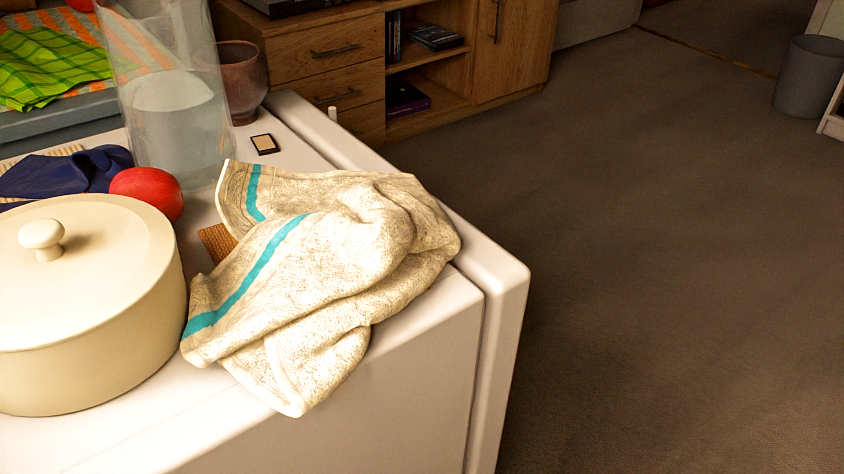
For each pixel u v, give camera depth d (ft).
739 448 4.603
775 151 8.015
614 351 5.302
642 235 6.565
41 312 1.368
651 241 6.490
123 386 1.498
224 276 1.793
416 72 8.969
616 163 7.674
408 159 7.607
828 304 5.828
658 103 8.990
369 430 1.814
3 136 2.391
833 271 6.200
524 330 5.461
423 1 6.883
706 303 5.791
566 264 6.166
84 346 1.374
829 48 8.758
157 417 1.469
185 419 1.467
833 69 8.227
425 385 1.882
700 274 6.107
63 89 2.550
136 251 1.535
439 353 1.837
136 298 1.427
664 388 5.013
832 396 4.999
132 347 1.467
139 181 1.866
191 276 1.850
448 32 7.947
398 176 2.213
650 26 11.434
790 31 11.441
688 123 8.541
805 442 4.659
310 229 1.780
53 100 2.546
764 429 4.738
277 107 2.739
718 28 11.455
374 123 7.395
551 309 5.672
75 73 2.667
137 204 1.699
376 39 6.803
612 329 5.500
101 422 1.454
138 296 1.432
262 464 1.576
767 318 5.662
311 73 6.515
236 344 1.548
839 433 4.730
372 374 1.676
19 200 2.102
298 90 6.522
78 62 2.789
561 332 5.455
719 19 11.835
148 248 1.546
